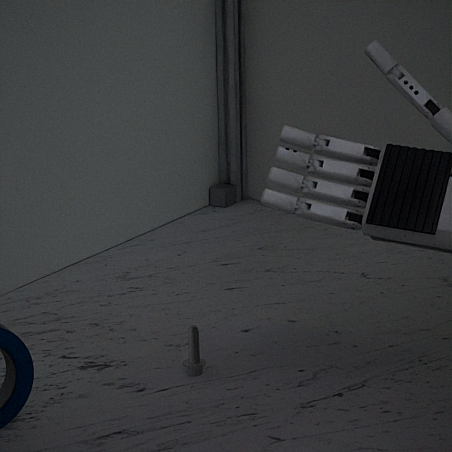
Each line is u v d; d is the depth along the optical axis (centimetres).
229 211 152.1
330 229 142.4
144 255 133.2
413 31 139.8
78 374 98.9
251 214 150.4
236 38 150.4
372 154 93.1
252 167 157.1
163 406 92.0
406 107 142.8
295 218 147.9
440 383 95.3
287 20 148.5
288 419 89.2
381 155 91.9
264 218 148.3
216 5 150.1
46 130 123.1
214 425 88.4
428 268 126.0
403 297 116.7
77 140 128.1
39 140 122.3
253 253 133.1
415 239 89.1
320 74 148.0
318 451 83.8
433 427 87.2
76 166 128.5
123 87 134.5
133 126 137.4
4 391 88.6
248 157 157.0
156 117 141.5
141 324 110.7
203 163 152.8
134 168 138.7
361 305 114.6
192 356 97.6
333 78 147.1
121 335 107.9
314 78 148.6
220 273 125.9
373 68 143.8
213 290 120.2
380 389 94.4
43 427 88.7
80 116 128.0
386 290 119.0
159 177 143.8
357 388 94.7
